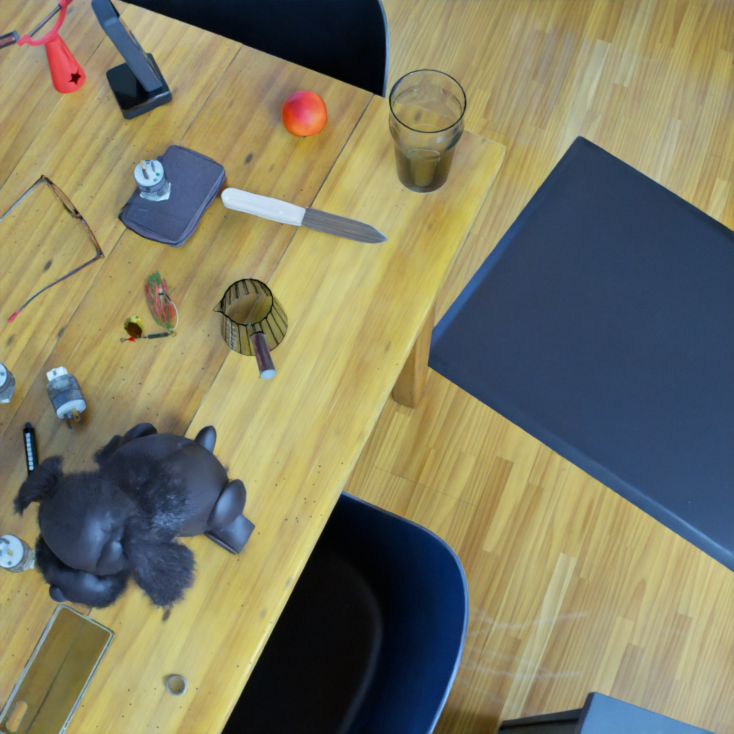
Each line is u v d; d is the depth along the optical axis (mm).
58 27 1246
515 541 1880
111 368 1195
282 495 1141
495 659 1805
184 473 1034
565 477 1920
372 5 1359
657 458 1917
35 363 1198
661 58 2250
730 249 2068
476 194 1269
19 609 1097
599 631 1819
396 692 1254
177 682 1070
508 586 1851
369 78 1449
